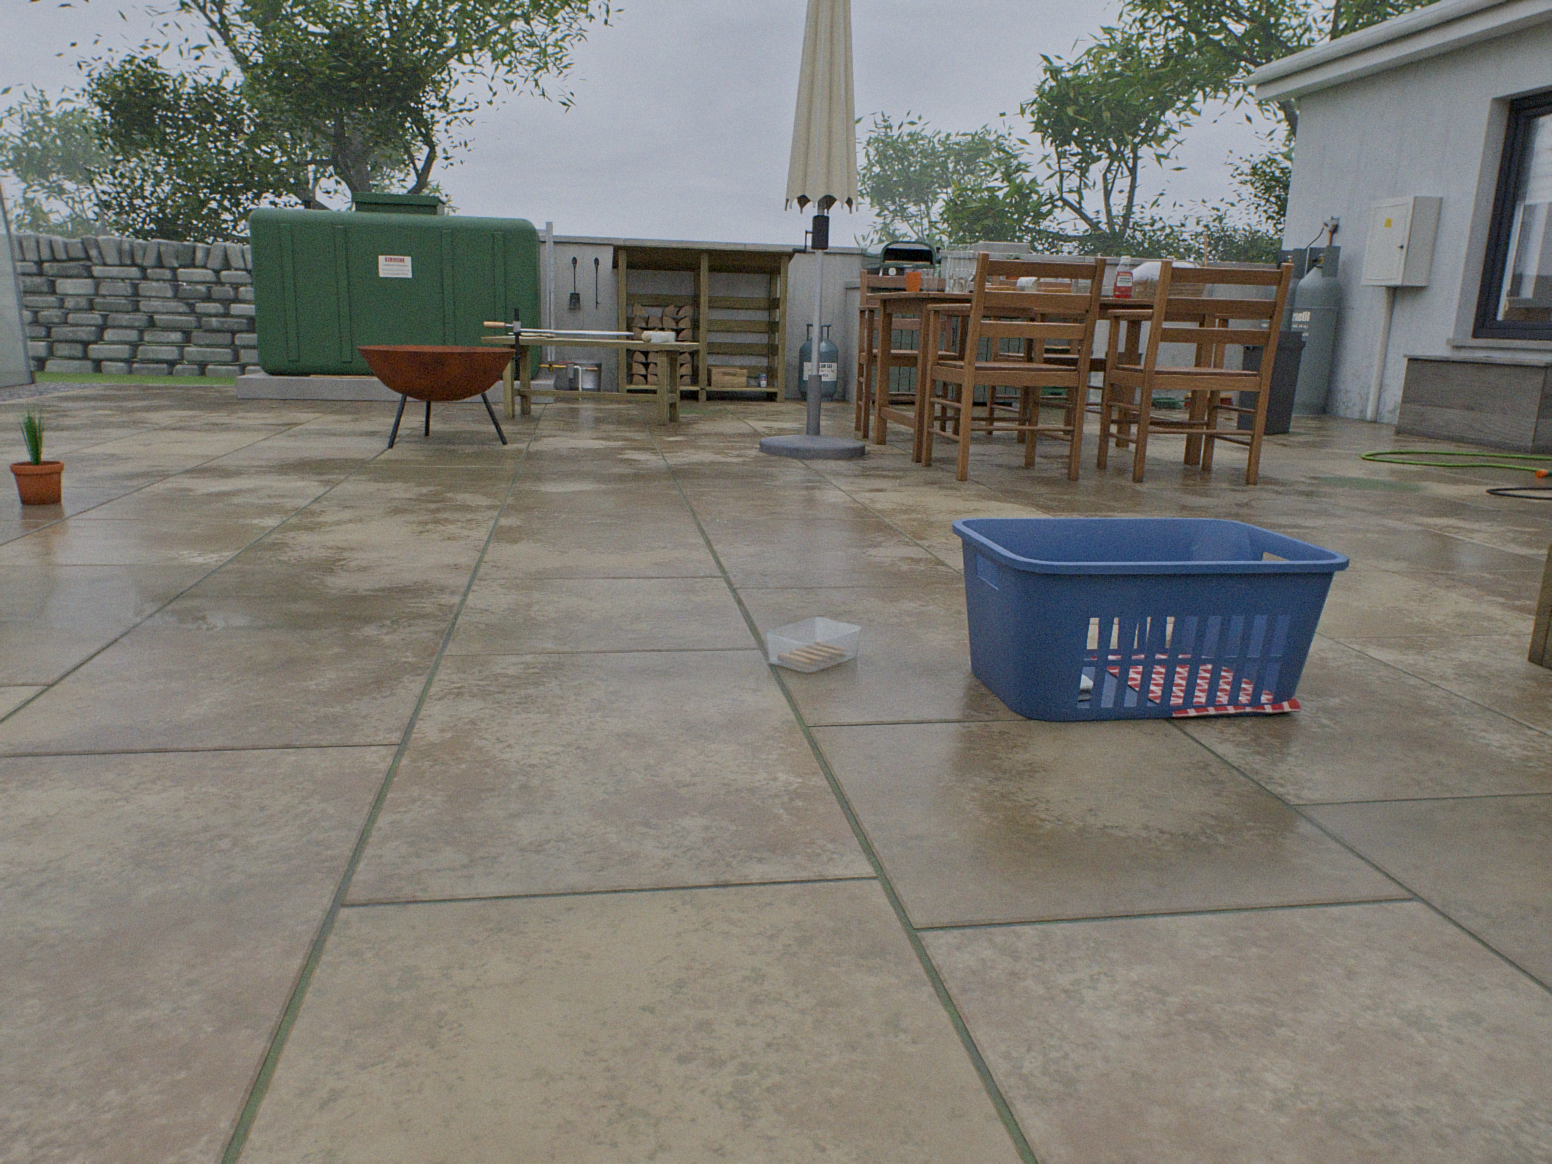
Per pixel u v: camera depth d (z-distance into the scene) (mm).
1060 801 1506
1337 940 1182
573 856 1314
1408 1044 1013
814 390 5222
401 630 2204
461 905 1199
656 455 5010
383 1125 875
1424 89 7700
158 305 9446
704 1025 1010
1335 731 1801
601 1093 918
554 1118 888
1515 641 2367
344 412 6544
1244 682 1995
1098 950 1150
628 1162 844
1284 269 4386
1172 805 1504
